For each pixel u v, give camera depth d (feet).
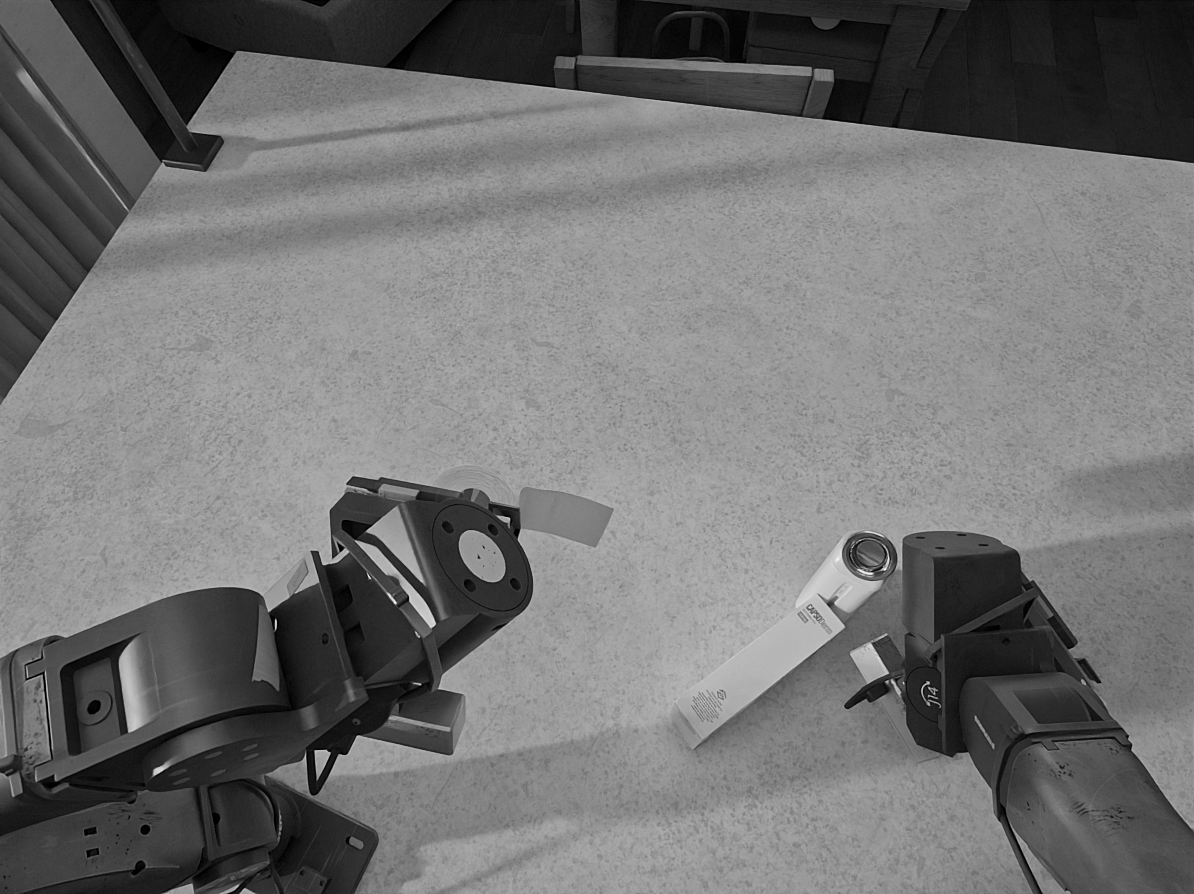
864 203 3.085
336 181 3.226
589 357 2.764
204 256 3.046
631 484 2.520
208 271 3.008
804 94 3.603
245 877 1.758
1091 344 2.732
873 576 1.829
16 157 5.318
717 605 2.320
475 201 3.149
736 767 2.104
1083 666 1.798
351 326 2.860
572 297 2.897
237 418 2.682
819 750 2.118
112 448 2.638
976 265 2.918
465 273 2.967
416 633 0.966
